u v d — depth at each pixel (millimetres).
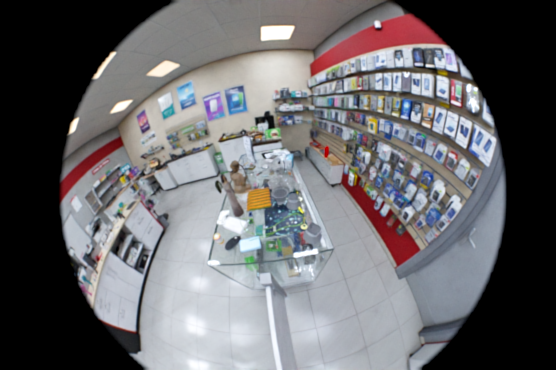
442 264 421
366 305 824
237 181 895
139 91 1030
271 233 651
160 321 563
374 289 936
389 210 1190
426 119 434
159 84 1405
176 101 2060
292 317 886
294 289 1132
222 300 1027
